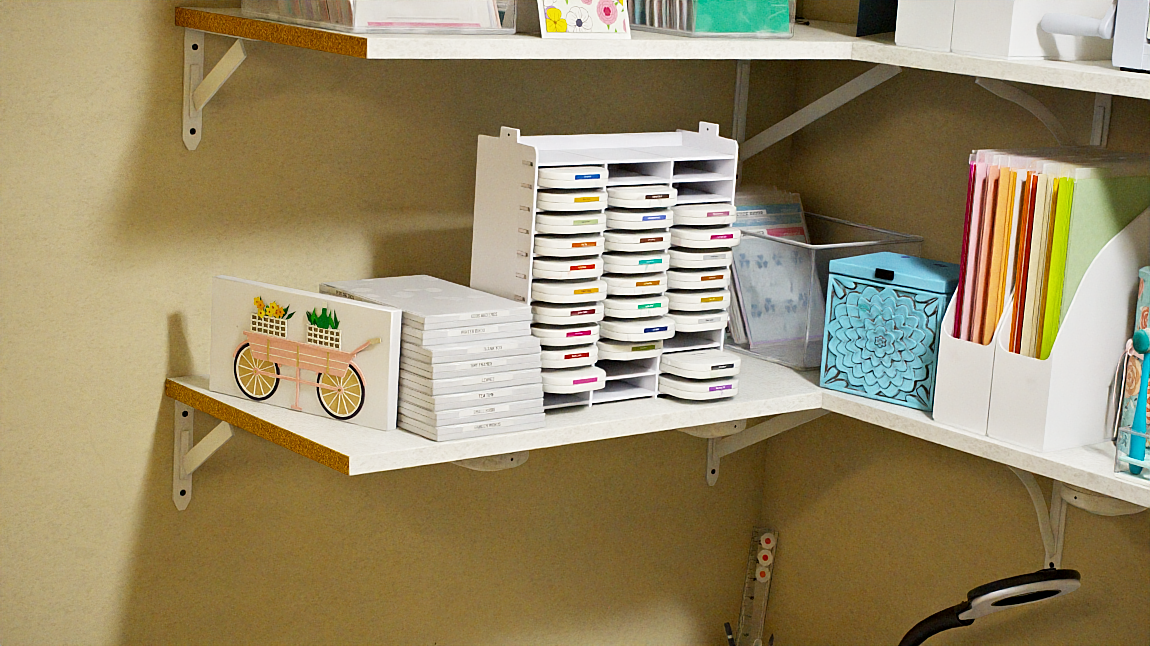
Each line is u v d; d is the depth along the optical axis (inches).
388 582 100.17
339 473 97.19
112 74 86.32
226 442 93.06
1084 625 99.31
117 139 87.01
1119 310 88.58
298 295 85.43
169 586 92.61
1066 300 86.56
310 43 79.89
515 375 85.06
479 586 103.75
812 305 106.48
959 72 88.31
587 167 87.49
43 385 87.00
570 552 107.11
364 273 95.98
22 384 86.40
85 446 88.74
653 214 88.91
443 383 82.85
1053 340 87.09
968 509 104.17
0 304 85.13
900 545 107.78
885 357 94.24
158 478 91.24
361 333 83.96
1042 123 98.96
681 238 90.77
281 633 96.84
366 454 80.48
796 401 94.84
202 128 89.39
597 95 102.60
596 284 87.33
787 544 114.02
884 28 101.14
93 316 87.84
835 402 95.19
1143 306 86.91
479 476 102.44
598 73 102.39
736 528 114.40
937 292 92.41
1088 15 89.90
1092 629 98.97
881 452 108.29
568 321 86.83
